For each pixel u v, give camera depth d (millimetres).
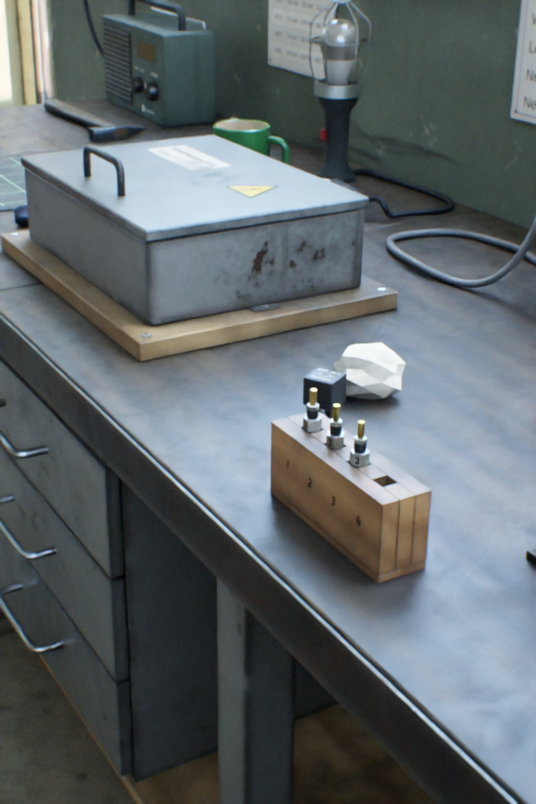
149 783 1572
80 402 1048
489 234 1494
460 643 711
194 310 1148
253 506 860
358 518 773
